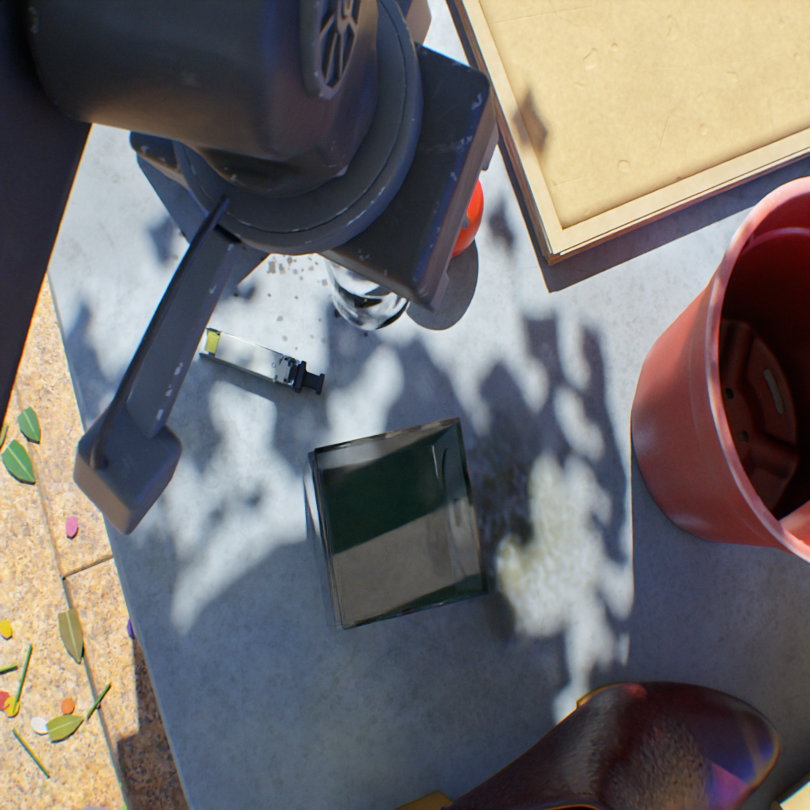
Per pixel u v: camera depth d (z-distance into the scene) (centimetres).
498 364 60.0
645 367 59.4
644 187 61.0
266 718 55.2
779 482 61.4
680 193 61.4
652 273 62.3
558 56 61.4
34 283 21.2
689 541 60.3
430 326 59.7
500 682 57.4
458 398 59.3
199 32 17.0
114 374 56.6
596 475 60.0
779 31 64.3
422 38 31.0
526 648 57.9
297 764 55.1
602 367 60.9
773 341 61.6
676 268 62.6
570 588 58.8
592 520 59.5
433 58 26.9
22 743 133.7
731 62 63.3
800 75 64.1
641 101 61.8
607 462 60.2
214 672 55.2
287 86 17.9
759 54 63.7
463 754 56.6
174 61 17.4
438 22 62.5
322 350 58.5
